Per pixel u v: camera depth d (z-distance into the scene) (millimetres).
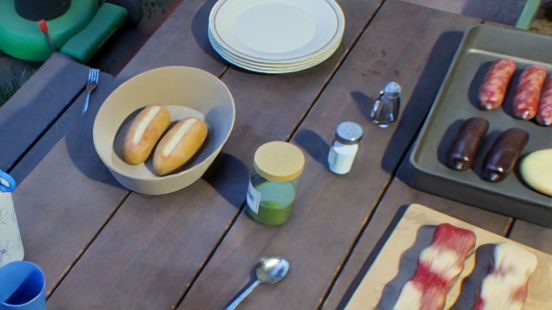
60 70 1989
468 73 1401
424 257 1103
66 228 1261
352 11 1544
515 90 1331
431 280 1081
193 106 1401
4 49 2656
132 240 1235
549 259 1131
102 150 1298
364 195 1254
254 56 1422
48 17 2598
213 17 1501
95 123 1307
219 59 1491
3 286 1114
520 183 1238
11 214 1131
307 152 1322
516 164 1263
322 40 1437
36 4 2559
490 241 1158
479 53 1429
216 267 1189
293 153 1159
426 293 1065
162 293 1167
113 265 1207
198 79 1375
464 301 1099
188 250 1213
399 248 1162
